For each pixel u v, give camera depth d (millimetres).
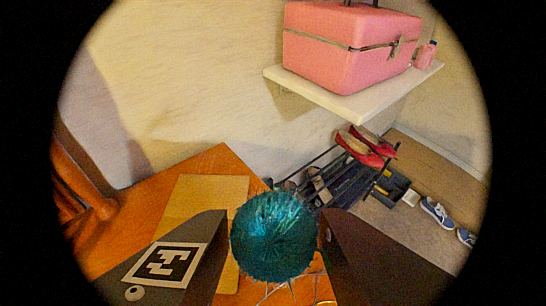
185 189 369
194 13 297
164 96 347
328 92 368
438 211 1082
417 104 1486
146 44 279
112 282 52
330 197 893
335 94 362
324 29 310
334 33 299
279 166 781
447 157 1446
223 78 406
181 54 324
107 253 278
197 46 334
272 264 79
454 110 1274
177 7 276
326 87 366
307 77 394
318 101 365
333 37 303
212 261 77
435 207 1092
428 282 50
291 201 96
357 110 323
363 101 346
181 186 374
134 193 364
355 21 263
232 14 338
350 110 323
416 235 1053
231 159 433
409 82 422
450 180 1230
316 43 336
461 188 1178
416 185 1250
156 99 340
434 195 1168
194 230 85
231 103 456
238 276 264
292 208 92
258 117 542
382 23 283
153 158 403
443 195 1143
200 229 85
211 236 80
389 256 65
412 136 1625
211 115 439
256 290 255
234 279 261
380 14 289
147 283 53
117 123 316
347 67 311
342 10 282
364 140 891
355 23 264
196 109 406
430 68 512
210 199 354
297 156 834
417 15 842
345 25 278
